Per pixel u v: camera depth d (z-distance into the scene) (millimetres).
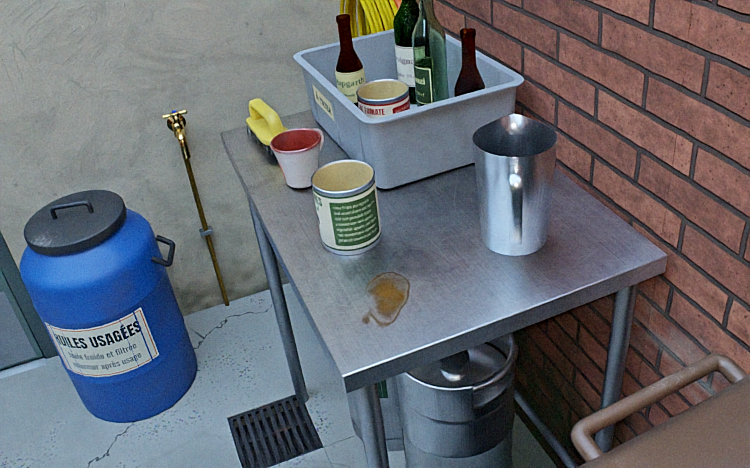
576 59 1164
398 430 1774
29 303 2114
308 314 1033
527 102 1362
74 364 1859
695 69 908
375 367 923
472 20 1474
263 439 1892
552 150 997
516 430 1836
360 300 1032
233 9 1925
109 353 1825
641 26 984
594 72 1127
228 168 2160
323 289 1062
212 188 2172
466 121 1270
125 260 1758
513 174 967
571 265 1052
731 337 988
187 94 1995
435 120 1240
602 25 1069
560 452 1519
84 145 1949
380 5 1755
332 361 945
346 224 1095
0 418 2025
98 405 1942
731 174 901
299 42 2047
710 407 587
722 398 600
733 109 864
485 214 1071
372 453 1053
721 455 532
